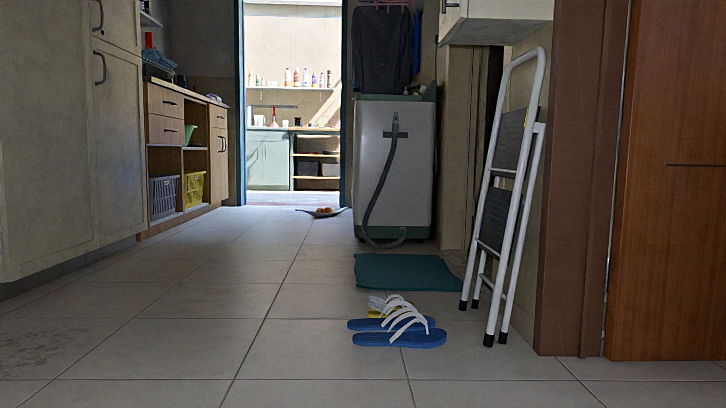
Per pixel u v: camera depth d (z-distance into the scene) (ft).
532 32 4.419
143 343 4.246
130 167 7.896
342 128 14.272
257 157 19.607
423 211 8.927
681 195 3.868
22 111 5.290
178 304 5.316
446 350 4.215
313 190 20.777
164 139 9.300
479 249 8.679
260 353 4.079
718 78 3.774
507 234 4.183
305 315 5.035
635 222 3.868
